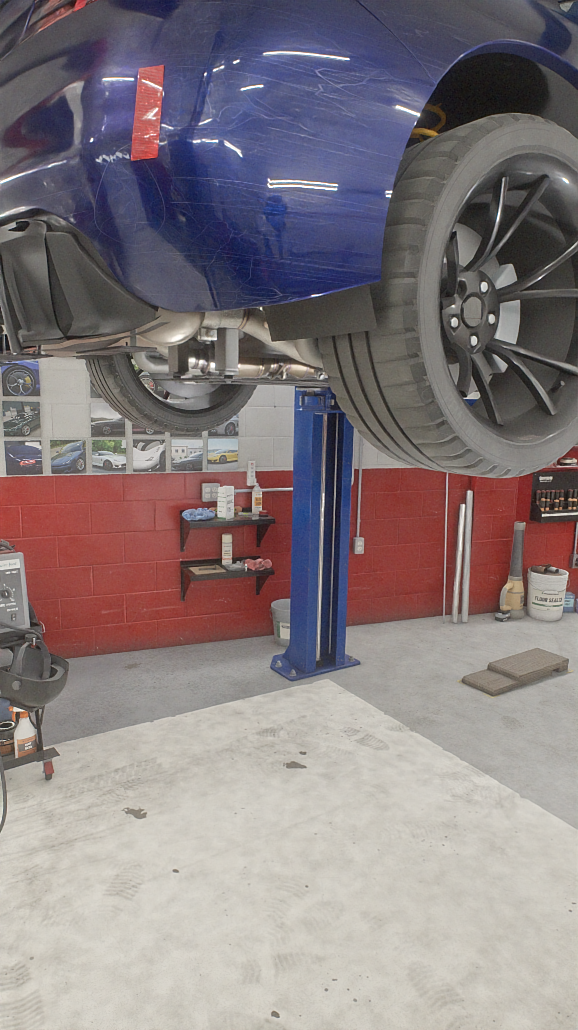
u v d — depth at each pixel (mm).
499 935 2194
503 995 1974
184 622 4615
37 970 2025
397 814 2817
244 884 2397
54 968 2033
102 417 4163
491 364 1594
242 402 2737
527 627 5154
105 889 2359
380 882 2421
